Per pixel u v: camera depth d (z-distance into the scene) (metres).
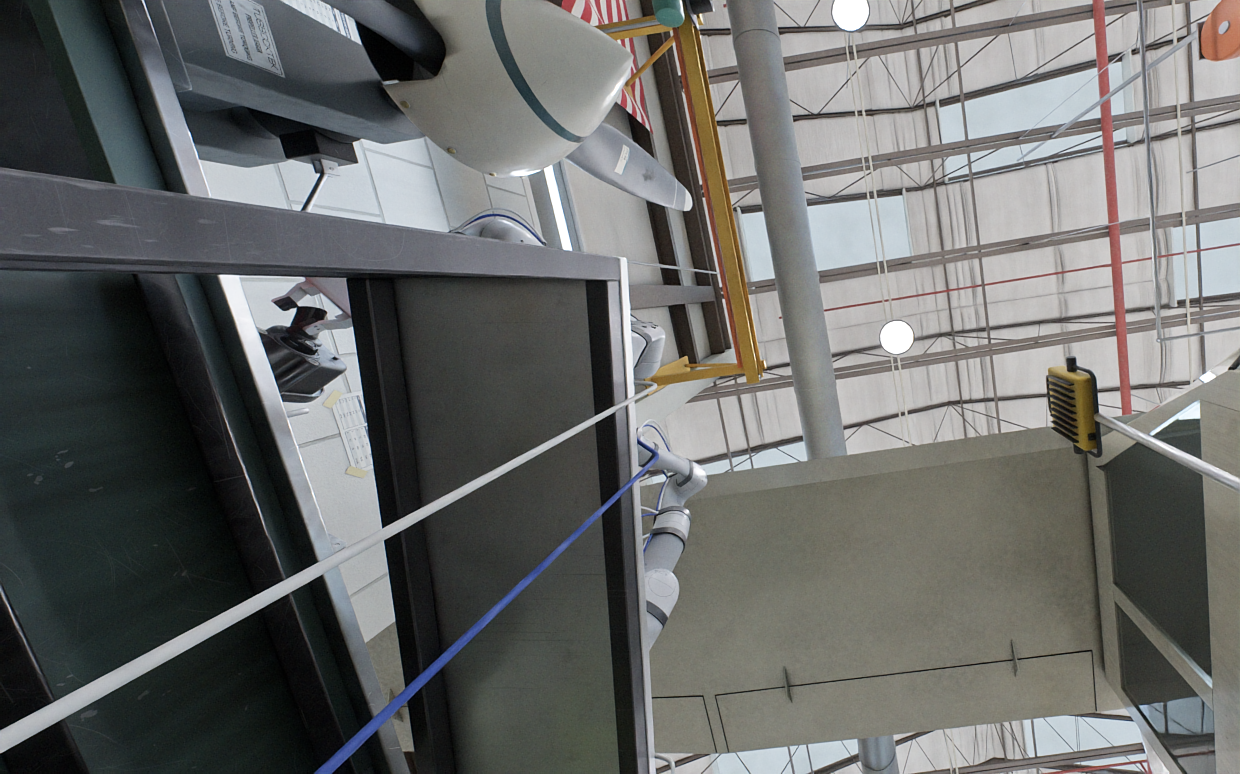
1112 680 1.684
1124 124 4.225
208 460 0.382
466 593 0.486
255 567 0.401
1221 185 5.108
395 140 0.670
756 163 3.737
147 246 0.137
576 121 0.648
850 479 1.662
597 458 0.464
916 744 6.736
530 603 0.488
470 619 0.491
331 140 0.656
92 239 0.127
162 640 0.358
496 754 0.515
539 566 0.278
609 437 0.434
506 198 1.637
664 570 0.844
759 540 1.705
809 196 5.583
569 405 0.456
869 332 5.908
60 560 0.319
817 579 1.721
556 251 0.337
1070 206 5.485
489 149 0.612
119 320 0.362
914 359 4.545
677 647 1.782
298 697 0.416
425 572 0.475
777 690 1.804
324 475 0.955
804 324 3.845
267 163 0.678
